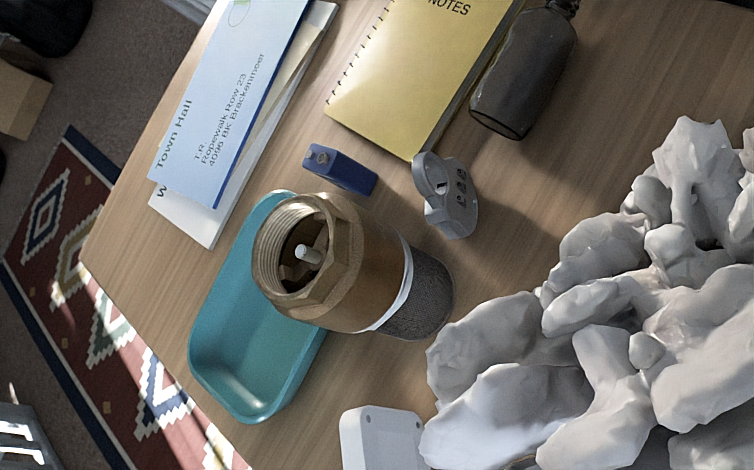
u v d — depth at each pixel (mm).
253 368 470
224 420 479
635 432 171
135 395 1814
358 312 333
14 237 2552
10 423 2024
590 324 217
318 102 520
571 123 389
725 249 232
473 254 401
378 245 331
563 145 388
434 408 386
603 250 260
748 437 159
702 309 197
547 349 274
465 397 231
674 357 189
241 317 492
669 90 359
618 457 170
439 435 227
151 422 1743
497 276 388
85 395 1956
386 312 346
